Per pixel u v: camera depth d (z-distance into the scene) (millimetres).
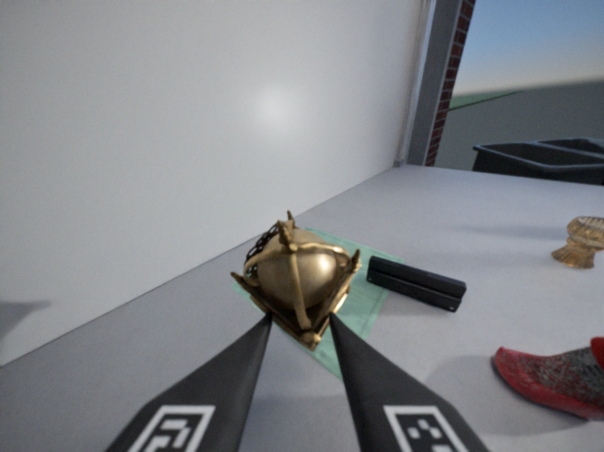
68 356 319
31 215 284
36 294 315
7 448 228
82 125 288
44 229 297
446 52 1124
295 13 439
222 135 423
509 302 319
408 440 54
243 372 79
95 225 335
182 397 66
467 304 324
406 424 58
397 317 318
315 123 585
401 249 461
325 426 217
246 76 415
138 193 360
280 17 421
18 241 284
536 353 255
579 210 519
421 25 756
